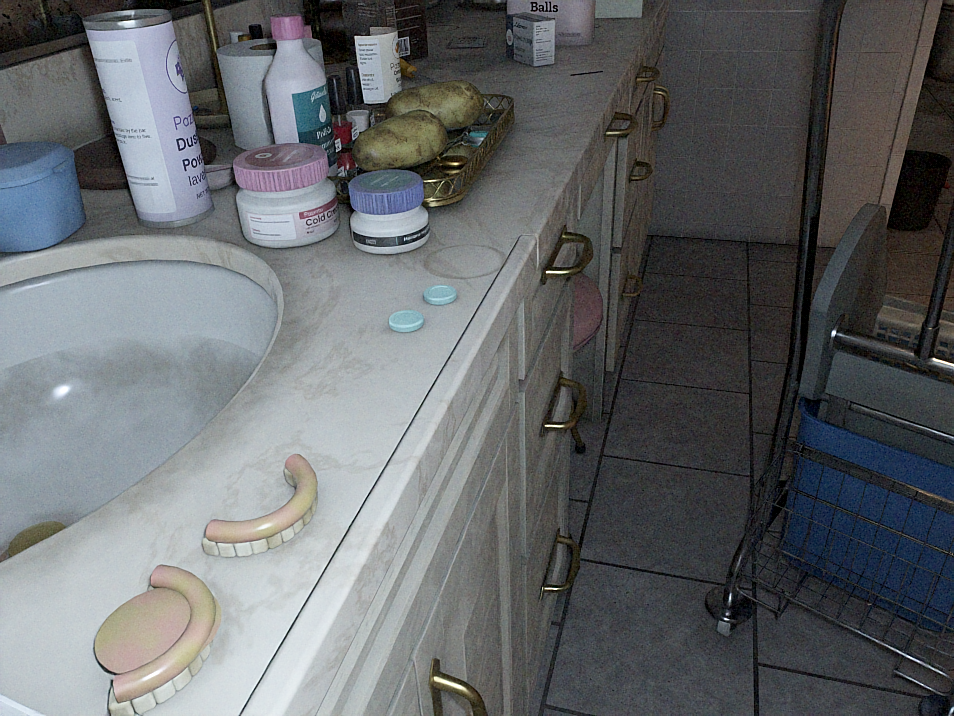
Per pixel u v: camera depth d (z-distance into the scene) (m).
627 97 1.401
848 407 1.060
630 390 1.916
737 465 1.662
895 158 2.375
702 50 2.373
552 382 0.945
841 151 2.408
